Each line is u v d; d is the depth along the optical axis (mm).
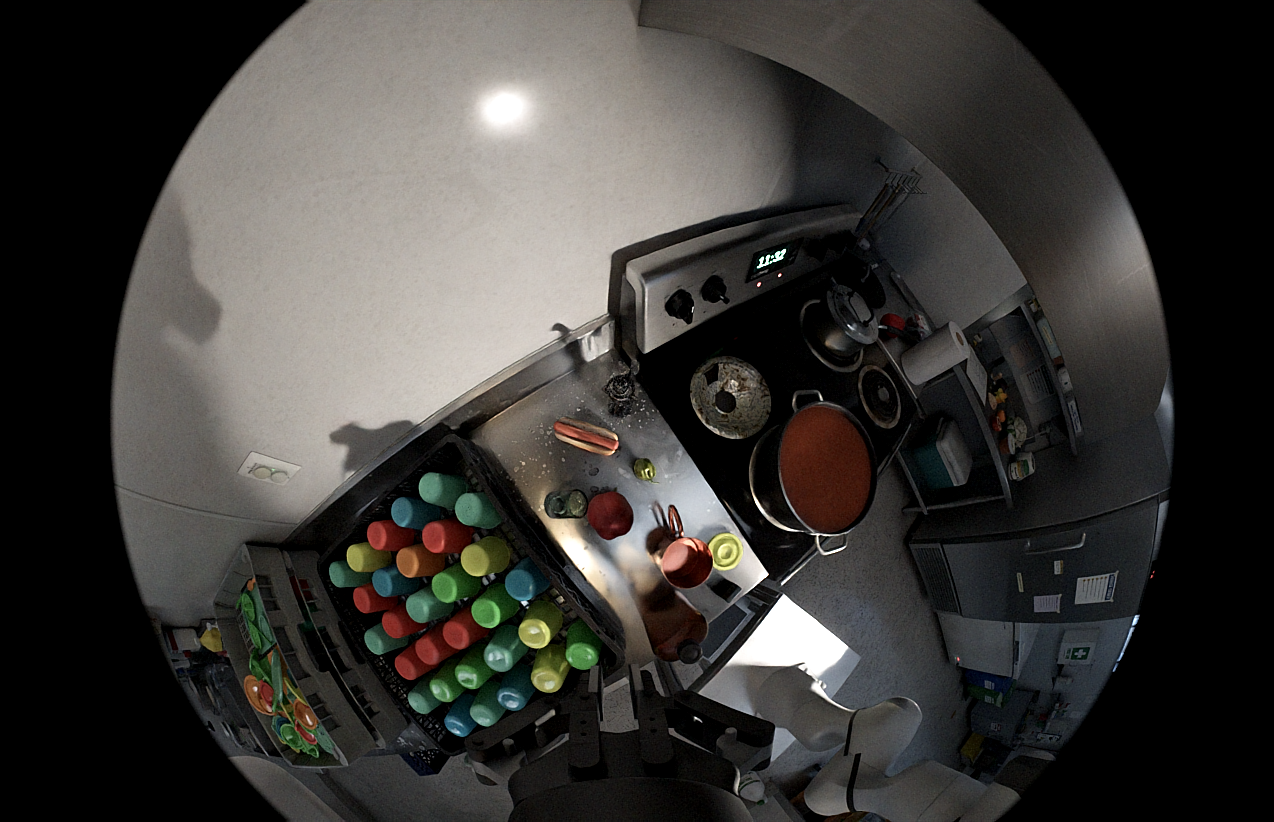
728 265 491
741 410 714
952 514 1225
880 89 60
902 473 1681
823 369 733
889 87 55
